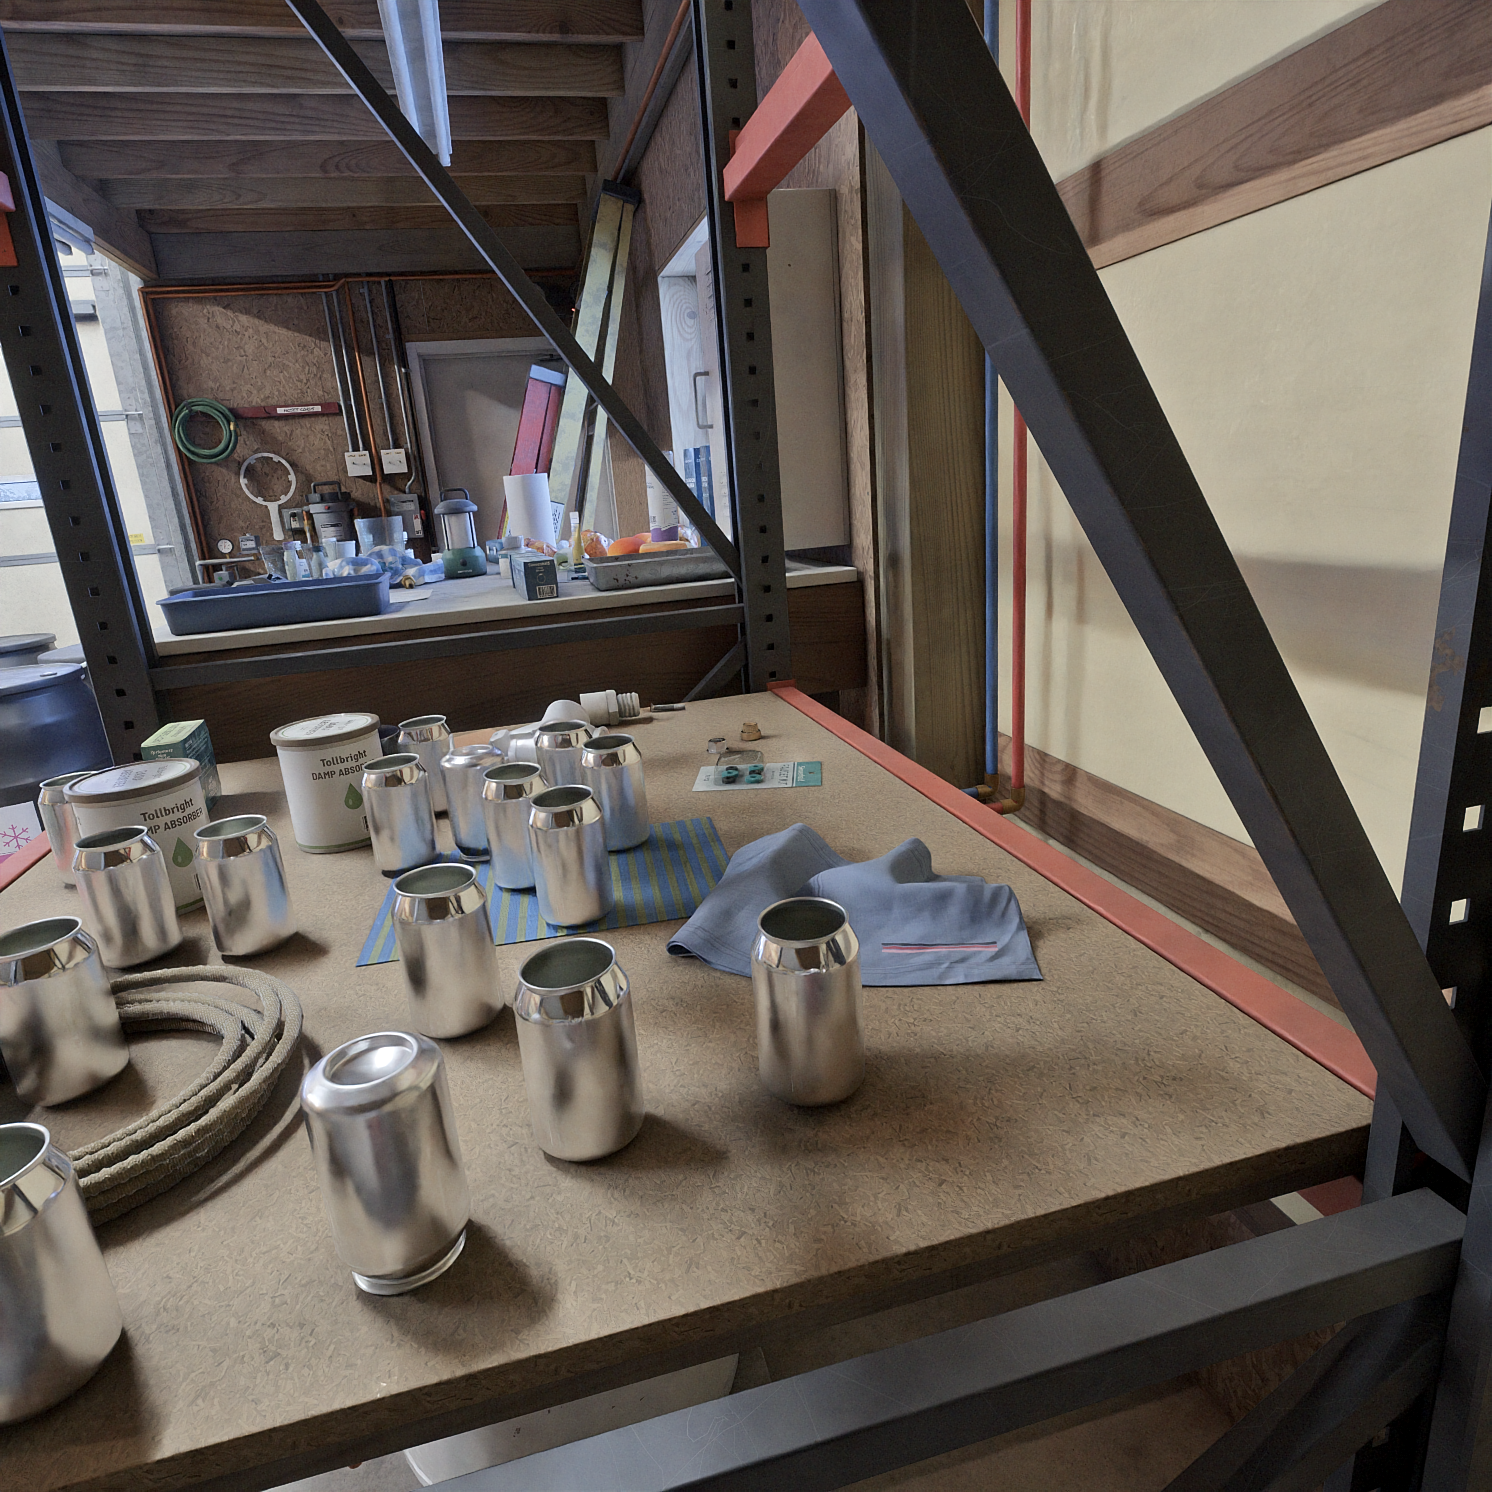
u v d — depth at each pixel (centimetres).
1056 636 146.6
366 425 467.0
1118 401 30.9
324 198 401.5
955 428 157.0
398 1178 43.7
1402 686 90.8
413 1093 43.6
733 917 78.3
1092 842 144.2
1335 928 39.6
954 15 26.7
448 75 299.1
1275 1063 57.6
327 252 441.3
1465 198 79.0
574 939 55.7
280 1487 134.2
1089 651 138.9
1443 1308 48.8
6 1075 66.0
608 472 509.8
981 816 100.4
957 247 29.7
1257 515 105.0
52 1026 61.0
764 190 141.8
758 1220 48.7
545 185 420.8
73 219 331.4
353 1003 73.1
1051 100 129.5
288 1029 63.0
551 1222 49.6
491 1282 46.1
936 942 74.8
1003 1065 59.4
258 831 80.7
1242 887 114.7
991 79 27.4
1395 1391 48.4
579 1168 53.4
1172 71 107.8
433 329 463.7
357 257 444.8
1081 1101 55.6
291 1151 56.8
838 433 177.6
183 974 72.2
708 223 152.3
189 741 119.4
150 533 450.6
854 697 193.6
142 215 420.4
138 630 142.4
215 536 462.8
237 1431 39.6
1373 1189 50.9
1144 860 132.5
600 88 310.4
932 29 26.6
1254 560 106.3
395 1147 43.4
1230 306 104.6
